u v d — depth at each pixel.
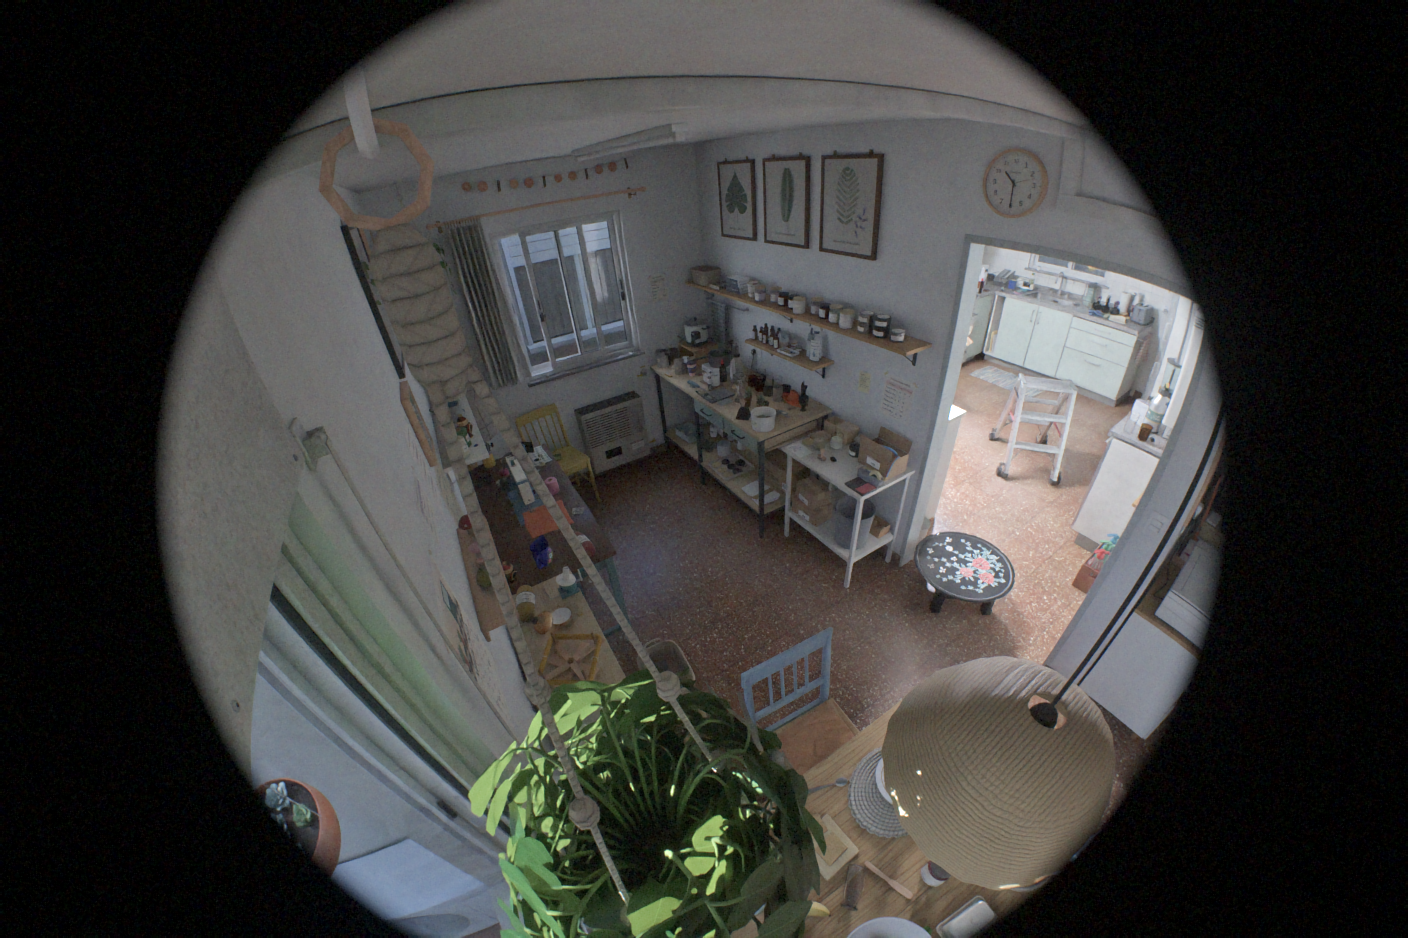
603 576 3.284
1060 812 0.488
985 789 0.534
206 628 0.212
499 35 0.364
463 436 2.116
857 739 1.525
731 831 0.348
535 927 0.328
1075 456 3.909
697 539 3.508
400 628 0.624
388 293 0.113
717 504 3.829
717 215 3.439
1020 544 3.142
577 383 3.807
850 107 0.874
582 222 3.301
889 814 1.311
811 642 1.722
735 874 0.316
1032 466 3.853
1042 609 2.684
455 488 2.281
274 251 0.602
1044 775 0.504
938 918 1.057
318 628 0.462
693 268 3.755
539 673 1.688
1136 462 2.541
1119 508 2.723
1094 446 4.005
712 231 3.573
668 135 1.647
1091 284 4.562
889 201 2.184
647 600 3.072
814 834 0.409
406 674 0.639
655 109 0.710
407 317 0.117
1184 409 1.396
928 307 2.237
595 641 1.827
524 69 0.519
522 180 2.906
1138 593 1.761
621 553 3.458
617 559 3.411
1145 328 4.106
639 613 2.990
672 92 0.706
